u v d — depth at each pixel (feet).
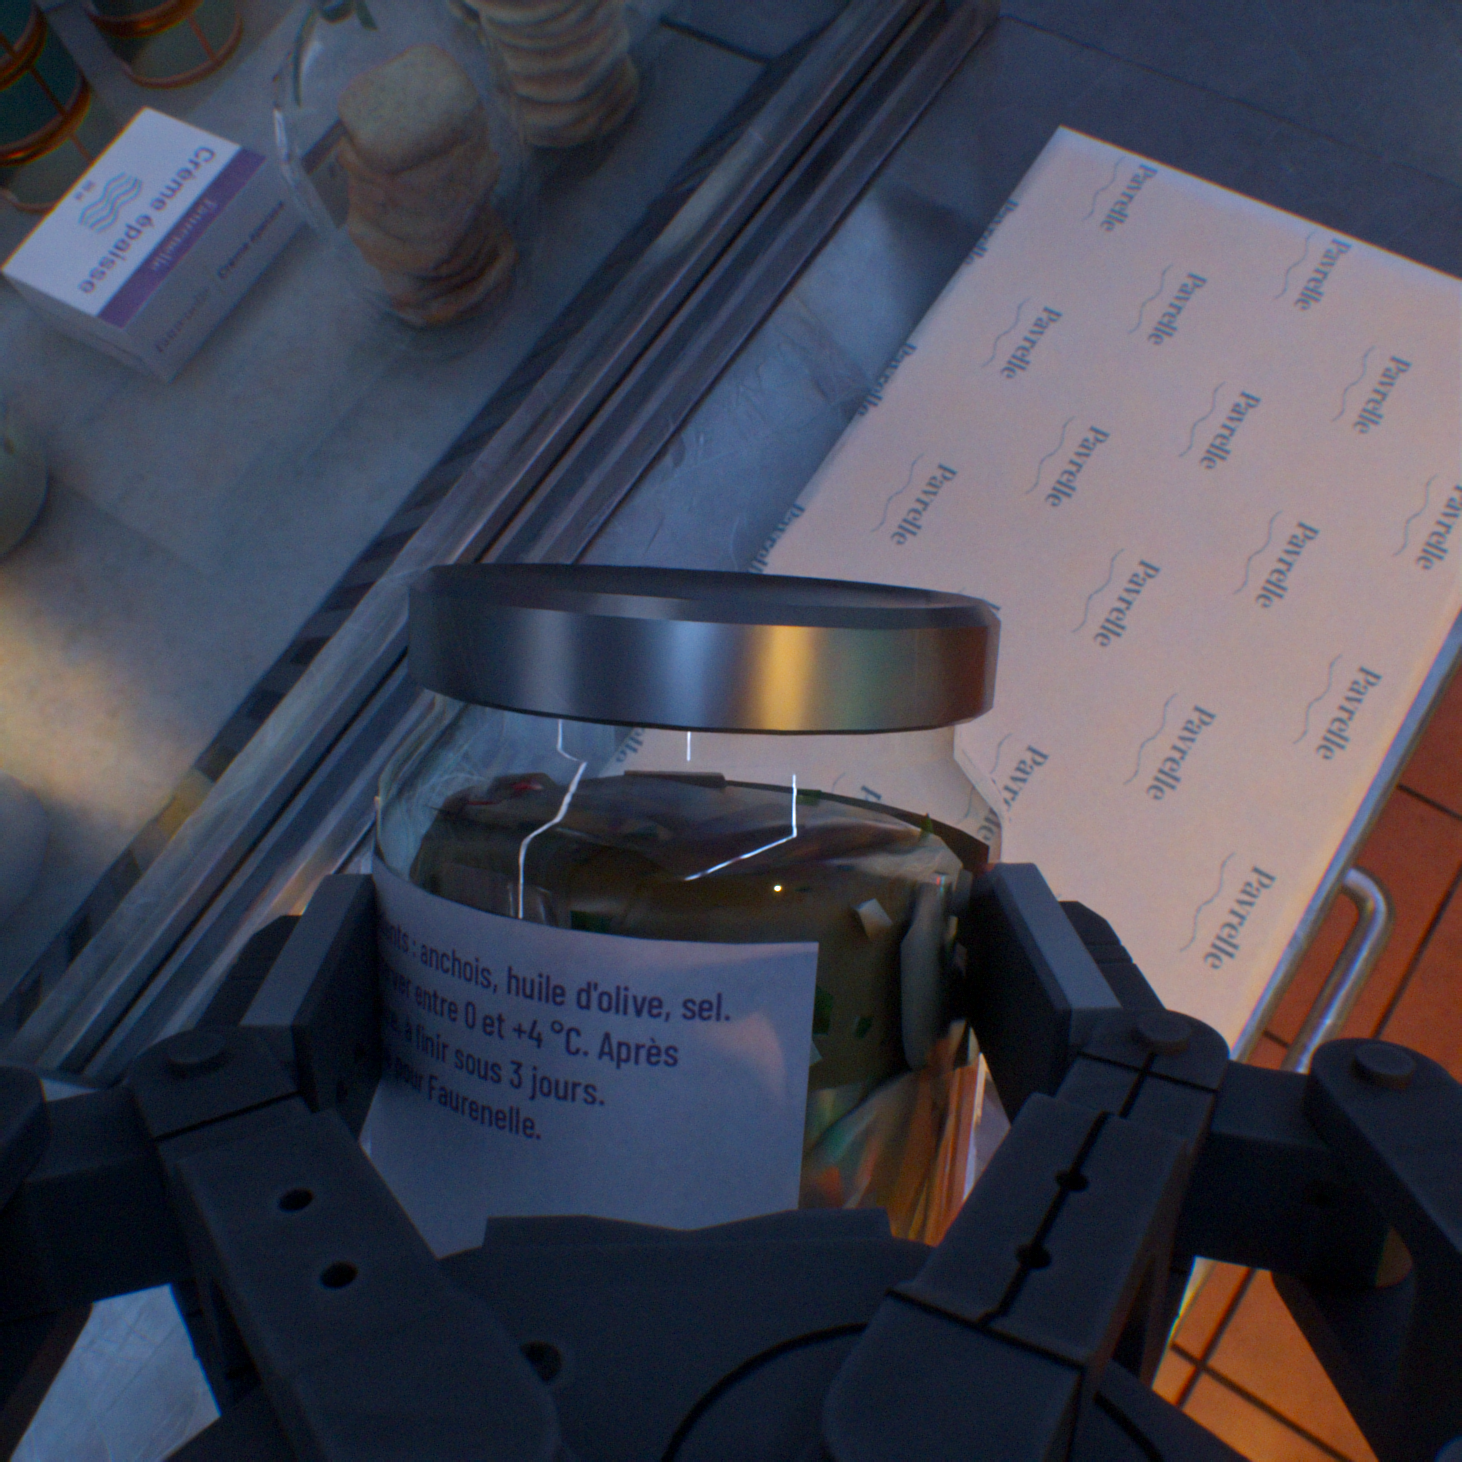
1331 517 1.277
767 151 1.518
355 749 1.363
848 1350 0.281
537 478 1.428
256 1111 0.357
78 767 1.705
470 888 0.461
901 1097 0.480
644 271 1.568
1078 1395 0.241
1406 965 4.127
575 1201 0.443
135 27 2.215
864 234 1.548
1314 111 1.858
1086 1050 0.385
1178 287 1.396
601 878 0.484
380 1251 0.282
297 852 1.354
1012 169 1.556
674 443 1.475
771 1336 0.285
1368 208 1.474
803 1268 0.305
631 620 0.418
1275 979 1.188
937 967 0.487
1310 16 1.923
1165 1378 3.799
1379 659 1.221
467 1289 0.298
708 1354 0.280
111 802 1.681
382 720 1.379
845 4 1.784
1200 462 1.315
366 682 1.347
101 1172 0.360
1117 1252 0.281
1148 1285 0.321
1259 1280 3.860
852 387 1.472
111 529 1.836
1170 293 1.394
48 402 1.935
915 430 1.369
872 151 1.581
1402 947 4.149
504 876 0.455
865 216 1.557
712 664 0.418
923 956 0.476
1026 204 1.460
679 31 2.097
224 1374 0.320
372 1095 0.488
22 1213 0.355
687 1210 0.439
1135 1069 0.375
